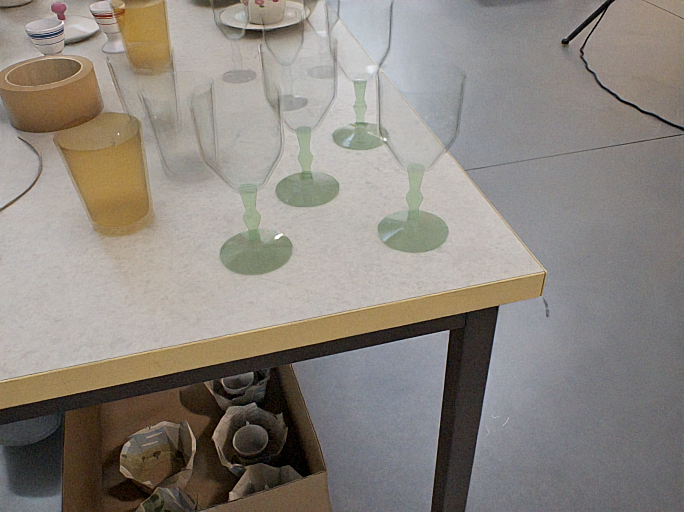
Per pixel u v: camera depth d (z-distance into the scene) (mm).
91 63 727
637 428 1258
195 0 1066
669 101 2390
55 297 484
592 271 1635
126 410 1324
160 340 445
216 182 608
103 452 1246
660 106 2360
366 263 505
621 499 1141
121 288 490
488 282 483
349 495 1163
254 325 454
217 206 575
